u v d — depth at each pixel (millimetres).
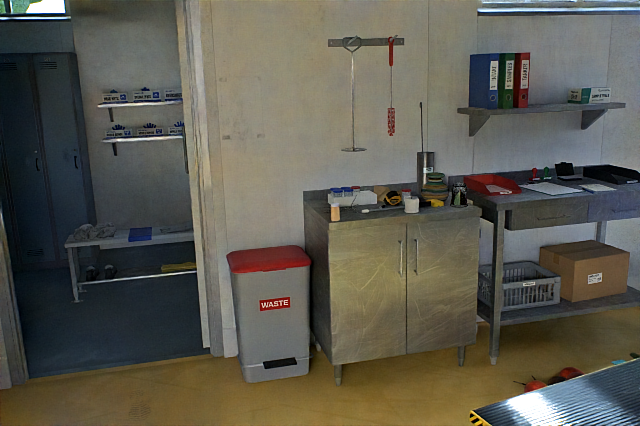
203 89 3142
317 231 3078
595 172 3562
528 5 3533
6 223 5017
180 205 5840
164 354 3543
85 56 5340
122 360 3484
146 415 2916
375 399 2994
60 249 5171
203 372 3316
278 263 3055
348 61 3302
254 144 3275
